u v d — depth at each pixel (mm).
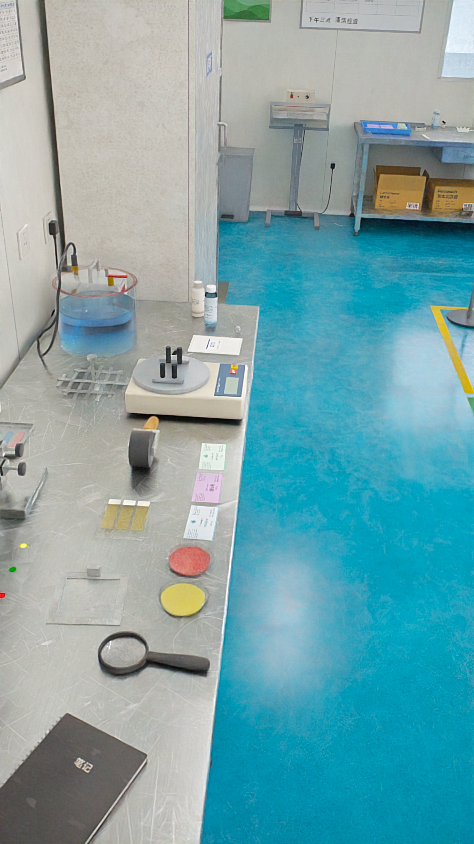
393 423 3519
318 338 4308
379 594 2547
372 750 2035
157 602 1373
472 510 2965
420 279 5195
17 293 2214
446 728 2102
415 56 5884
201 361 2218
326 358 4088
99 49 2258
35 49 2238
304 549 2733
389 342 4291
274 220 6307
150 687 1211
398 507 2966
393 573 2639
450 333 4426
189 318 2486
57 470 1720
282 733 2072
